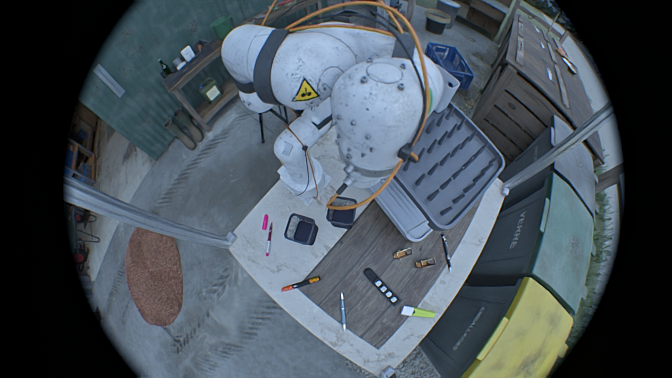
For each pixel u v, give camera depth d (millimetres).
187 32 1103
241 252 637
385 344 516
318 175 648
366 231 654
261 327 1148
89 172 1595
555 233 461
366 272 593
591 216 448
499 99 1047
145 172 1659
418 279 590
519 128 1066
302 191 631
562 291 367
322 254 634
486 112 1198
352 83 130
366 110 130
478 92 1882
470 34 2507
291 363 1044
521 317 380
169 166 1658
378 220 666
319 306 571
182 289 1214
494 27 2216
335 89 142
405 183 431
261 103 289
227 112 1852
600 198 1282
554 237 457
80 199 122
